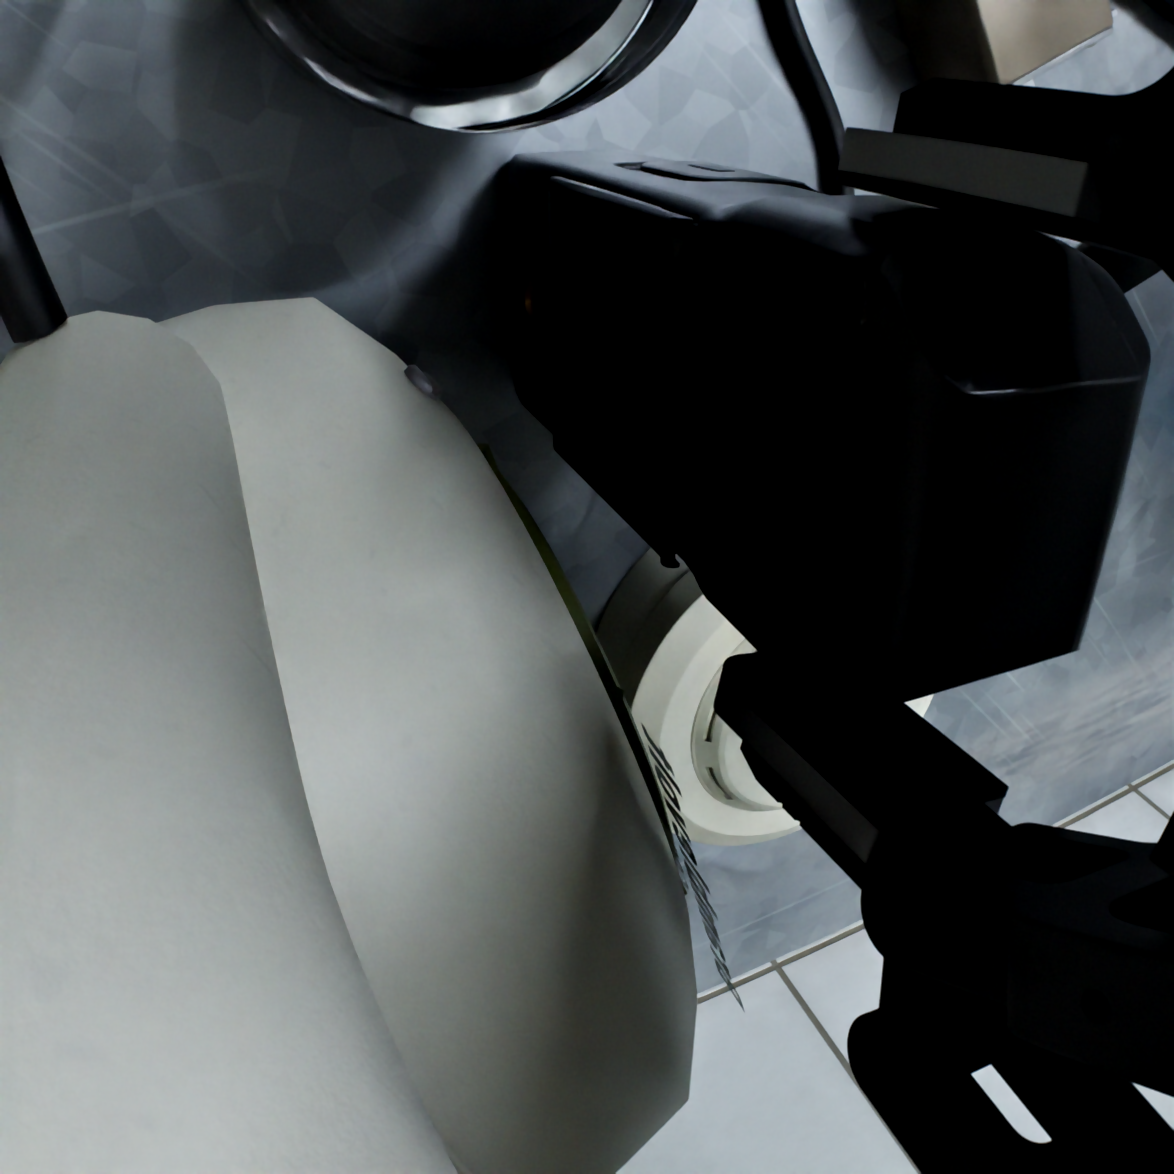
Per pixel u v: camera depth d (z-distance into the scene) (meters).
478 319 0.222
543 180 0.182
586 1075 0.105
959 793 0.116
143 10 0.166
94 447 0.062
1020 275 0.101
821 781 0.118
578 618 0.134
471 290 0.219
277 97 0.184
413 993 0.092
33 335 0.086
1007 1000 0.087
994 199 0.089
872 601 0.109
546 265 0.188
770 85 0.220
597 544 0.264
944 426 0.095
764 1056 0.359
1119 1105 0.100
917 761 0.121
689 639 0.245
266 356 0.113
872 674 0.112
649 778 0.137
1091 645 0.373
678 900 0.127
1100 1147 0.095
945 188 0.094
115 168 0.178
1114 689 0.396
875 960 0.388
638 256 0.143
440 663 0.097
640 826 0.115
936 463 0.097
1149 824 0.424
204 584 0.054
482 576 0.105
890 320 0.097
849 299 0.105
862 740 0.124
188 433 0.075
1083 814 0.436
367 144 0.195
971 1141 0.096
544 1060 0.100
